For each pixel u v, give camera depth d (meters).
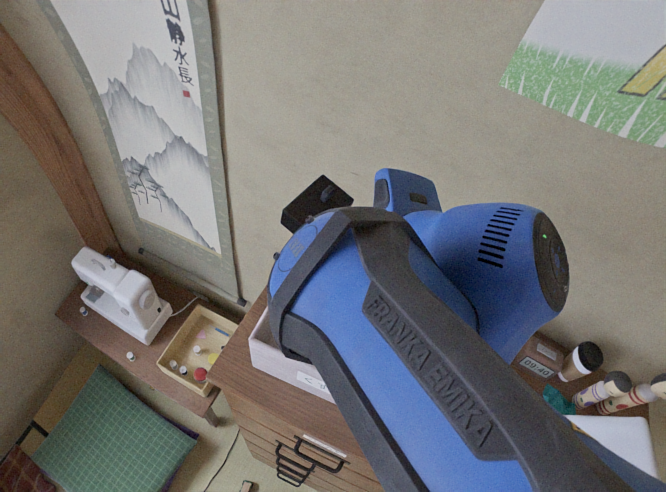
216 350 1.393
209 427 1.597
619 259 0.533
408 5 0.401
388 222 0.200
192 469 1.505
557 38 0.365
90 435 1.386
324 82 0.560
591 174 0.456
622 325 0.631
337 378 0.161
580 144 0.434
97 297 1.369
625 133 0.401
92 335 1.374
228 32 0.537
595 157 0.436
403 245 0.198
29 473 1.350
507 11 0.366
